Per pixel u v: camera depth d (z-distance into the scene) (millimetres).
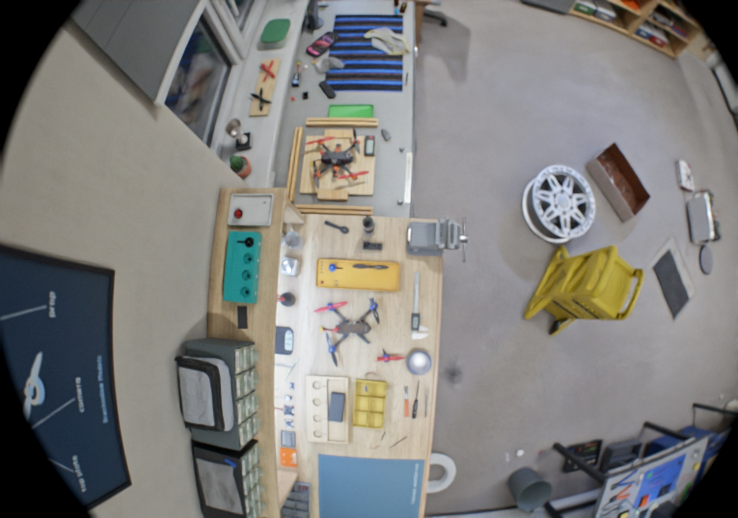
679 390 2024
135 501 450
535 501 1759
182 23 580
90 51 346
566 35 2497
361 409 1217
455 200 2257
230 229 970
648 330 2114
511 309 2155
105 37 357
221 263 956
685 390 2020
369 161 1479
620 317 1436
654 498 1190
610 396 2049
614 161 2294
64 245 382
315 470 1180
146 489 506
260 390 904
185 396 696
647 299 2149
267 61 1358
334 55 1583
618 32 2536
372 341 1256
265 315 935
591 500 1733
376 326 1264
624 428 2003
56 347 344
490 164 2294
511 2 2548
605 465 1900
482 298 2167
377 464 1183
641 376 2062
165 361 698
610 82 2425
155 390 639
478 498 1960
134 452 507
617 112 2377
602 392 2057
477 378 2095
